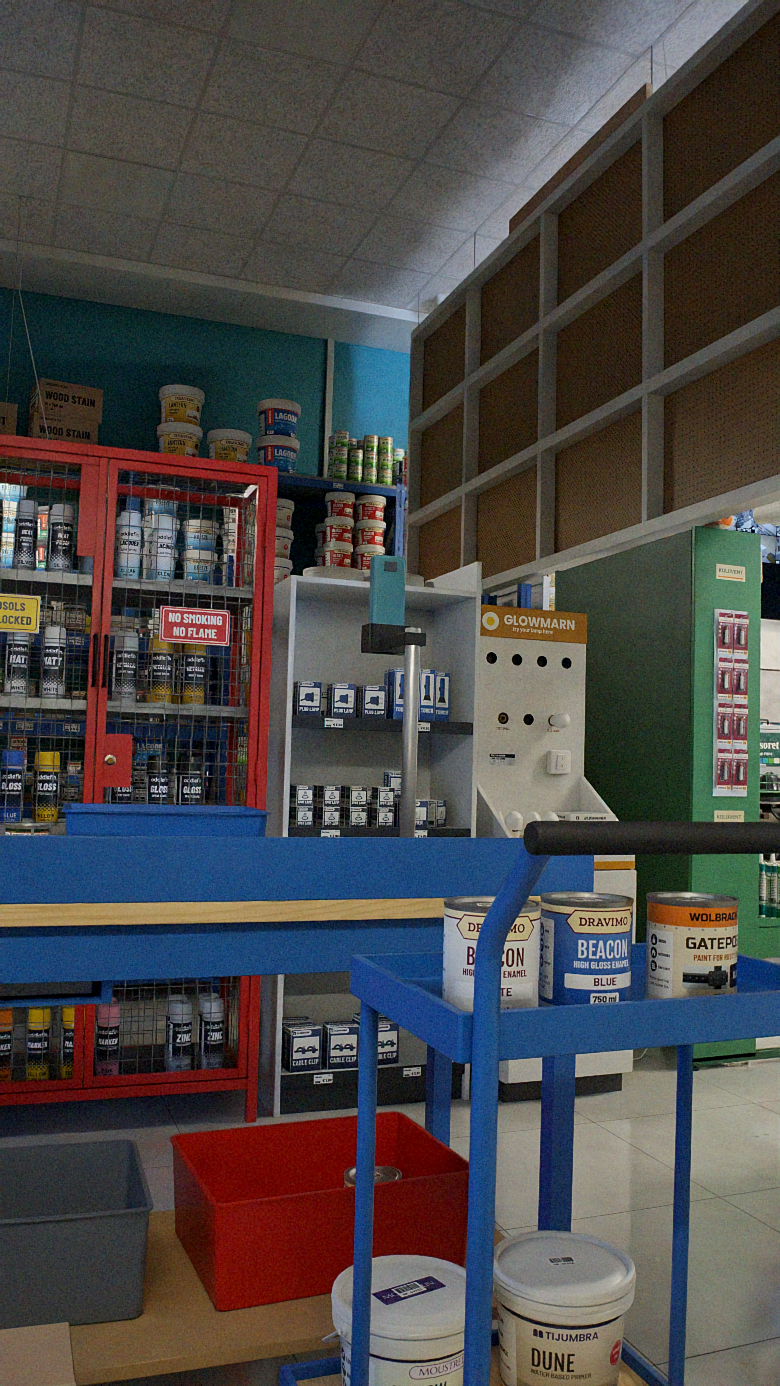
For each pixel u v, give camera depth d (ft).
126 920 4.732
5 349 23.244
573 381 17.251
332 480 23.527
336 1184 6.468
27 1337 3.966
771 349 12.728
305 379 25.668
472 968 3.479
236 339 25.112
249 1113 10.151
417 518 22.708
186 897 4.830
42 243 21.743
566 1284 4.602
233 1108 10.562
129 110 17.110
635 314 15.595
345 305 24.122
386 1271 4.690
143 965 4.827
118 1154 5.976
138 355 24.276
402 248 21.683
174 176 19.079
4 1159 5.781
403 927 5.278
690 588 12.696
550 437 17.305
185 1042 10.042
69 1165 5.886
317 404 25.744
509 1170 9.103
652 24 14.717
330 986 11.779
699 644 12.600
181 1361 4.756
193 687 10.421
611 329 16.212
